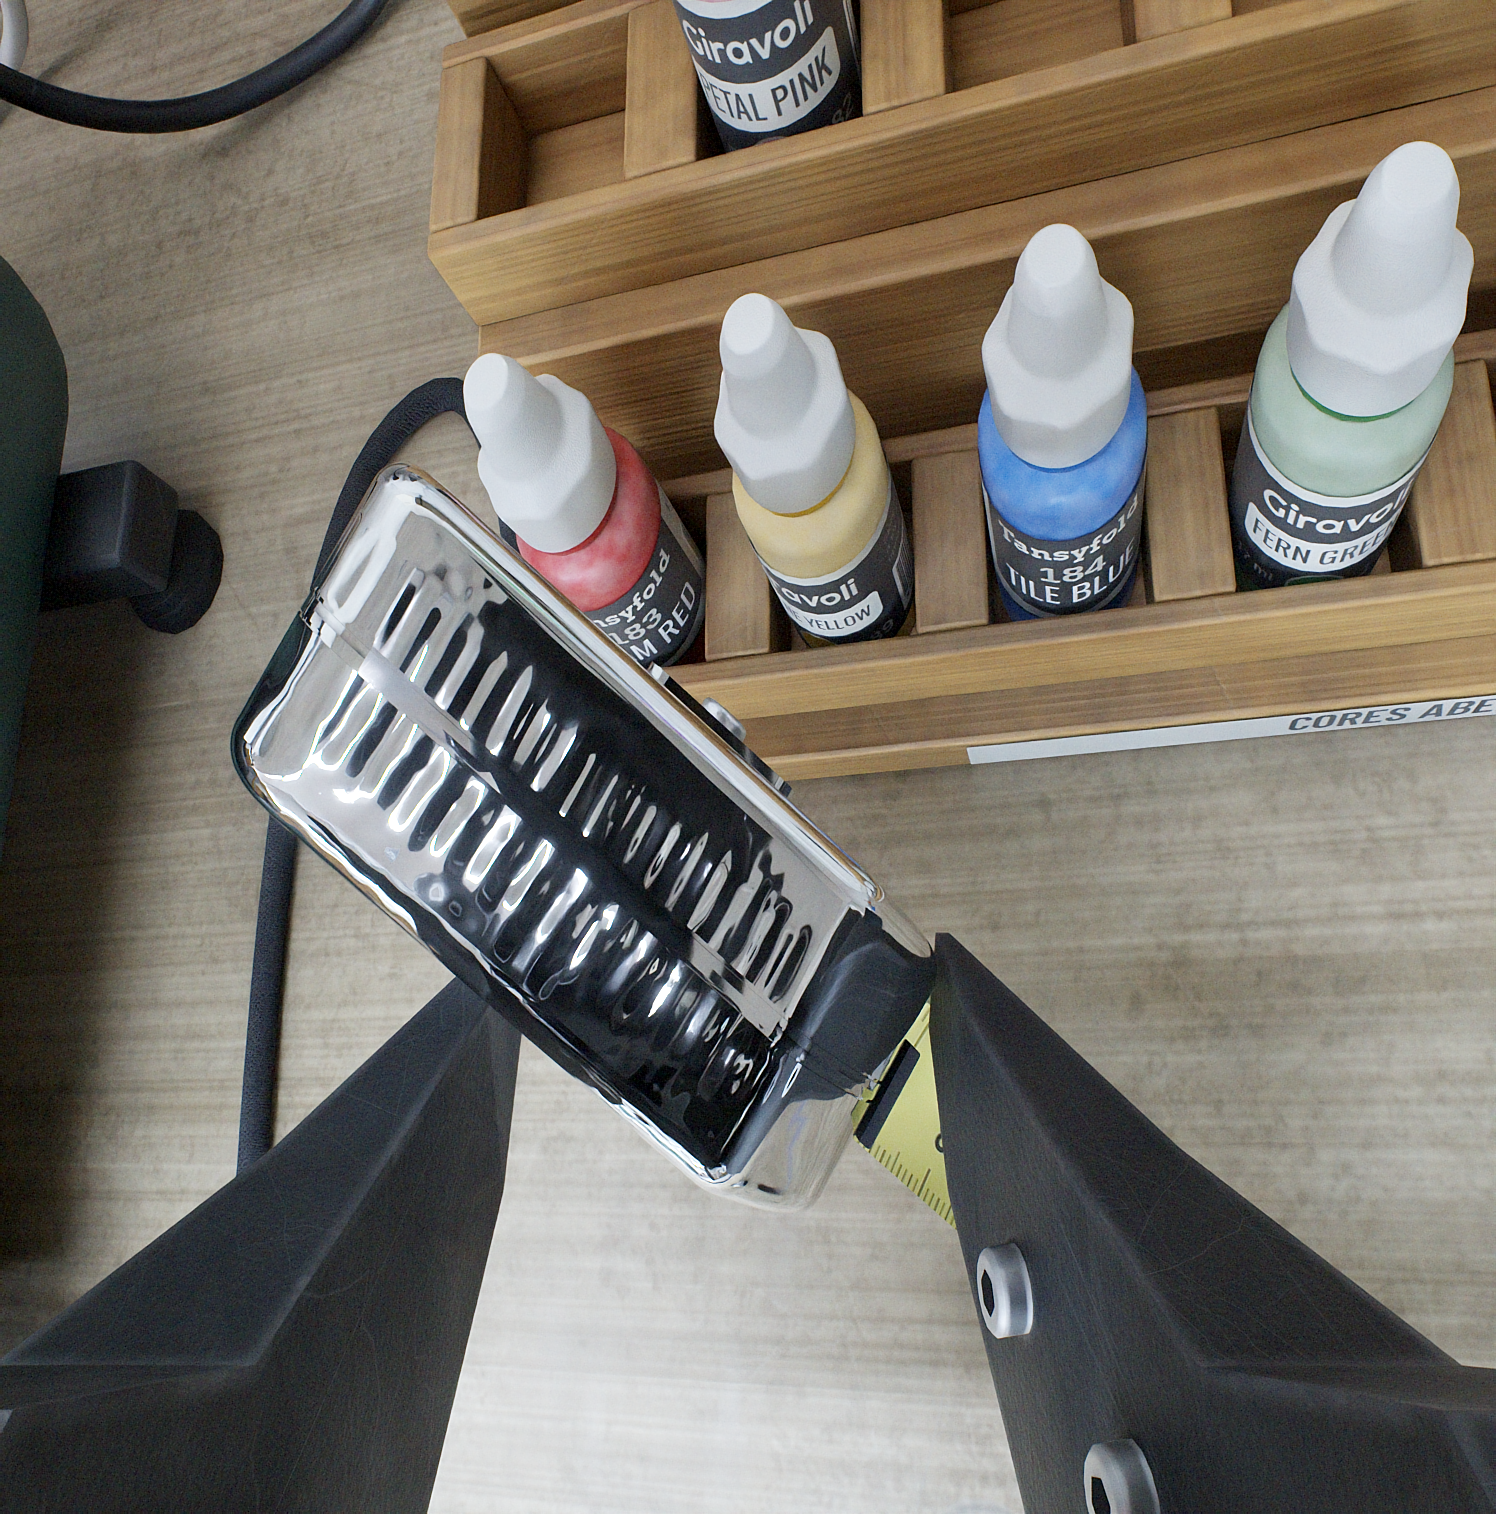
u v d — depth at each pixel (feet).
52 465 0.878
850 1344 0.674
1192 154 0.565
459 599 0.300
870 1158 0.693
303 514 0.946
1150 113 0.544
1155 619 0.613
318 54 1.032
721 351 0.505
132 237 1.088
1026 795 0.712
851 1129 0.364
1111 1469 0.251
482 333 0.686
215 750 0.920
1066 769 0.708
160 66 1.131
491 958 0.302
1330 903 0.646
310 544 0.937
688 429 0.729
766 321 0.493
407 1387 0.309
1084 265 0.454
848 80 0.581
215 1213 0.270
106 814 0.941
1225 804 0.675
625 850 0.305
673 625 0.688
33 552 0.850
